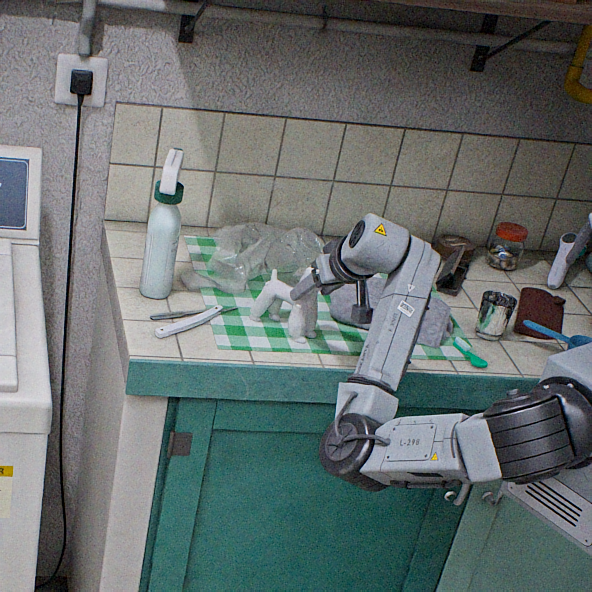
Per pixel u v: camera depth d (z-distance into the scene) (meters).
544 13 1.749
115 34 1.979
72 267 2.225
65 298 2.262
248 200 2.178
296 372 1.823
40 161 1.983
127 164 2.105
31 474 1.688
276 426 1.900
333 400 1.864
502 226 2.202
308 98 2.089
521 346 1.983
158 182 1.865
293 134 2.113
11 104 2.026
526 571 2.184
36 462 1.677
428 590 2.168
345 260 1.659
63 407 2.409
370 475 1.553
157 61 2.015
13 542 1.758
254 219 2.202
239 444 1.922
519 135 2.185
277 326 1.921
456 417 1.454
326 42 2.034
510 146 2.182
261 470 1.960
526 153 2.195
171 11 1.942
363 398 1.589
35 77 2.004
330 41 2.034
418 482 1.529
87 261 2.221
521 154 2.195
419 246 1.620
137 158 2.101
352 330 1.945
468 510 2.063
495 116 2.156
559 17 1.755
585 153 2.211
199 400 1.850
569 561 2.183
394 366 1.610
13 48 1.971
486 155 2.187
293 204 2.194
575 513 1.468
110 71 2.015
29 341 1.738
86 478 2.346
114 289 1.981
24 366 1.680
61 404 2.378
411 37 2.023
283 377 1.826
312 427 1.911
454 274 2.170
